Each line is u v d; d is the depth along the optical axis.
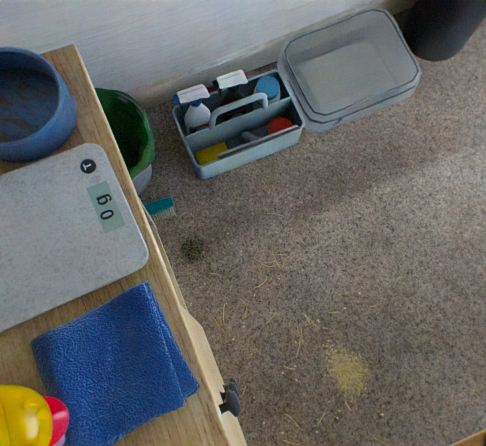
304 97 1.463
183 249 1.450
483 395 1.362
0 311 0.543
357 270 1.444
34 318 0.559
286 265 1.443
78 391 0.524
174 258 1.442
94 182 0.586
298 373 1.363
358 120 1.577
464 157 1.549
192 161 1.474
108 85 1.414
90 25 1.184
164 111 1.571
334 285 1.431
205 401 0.539
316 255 1.454
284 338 1.387
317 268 1.443
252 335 1.387
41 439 0.406
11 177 0.585
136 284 0.572
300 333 1.391
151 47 1.338
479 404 1.355
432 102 1.599
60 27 1.155
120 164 0.612
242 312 1.403
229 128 1.477
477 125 1.579
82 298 0.566
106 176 0.588
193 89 1.308
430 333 1.401
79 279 0.554
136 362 0.535
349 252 1.459
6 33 1.115
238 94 1.401
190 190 1.500
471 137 1.568
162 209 1.421
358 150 1.549
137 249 0.565
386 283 1.436
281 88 1.512
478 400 1.358
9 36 1.125
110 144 0.619
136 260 0.561
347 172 1.528
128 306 0.549
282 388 1.351
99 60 1.305
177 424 0.533
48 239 0.566
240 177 1.516
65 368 0.527
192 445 0.528
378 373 1.368
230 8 1.327
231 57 1.516
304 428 1.327
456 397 1.358
